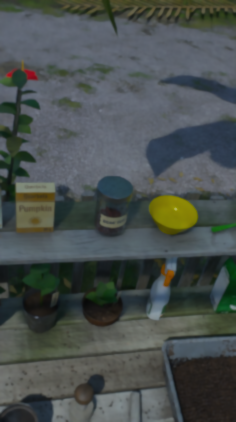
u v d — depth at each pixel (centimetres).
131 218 101.3
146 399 106.2
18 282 229.3
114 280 240.2
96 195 294.2
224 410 102.1
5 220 94.6
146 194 303.4
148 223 100.9
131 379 109.6
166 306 121.7
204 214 106.6
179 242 97.8
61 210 99.8
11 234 91.9
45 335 115.3
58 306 112.0
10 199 153.8
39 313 111.6
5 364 109.5
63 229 96.0
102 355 113.5
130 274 245.3
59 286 231.4
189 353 112.3
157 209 101.7
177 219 101.5
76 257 90.0
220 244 99.4
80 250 91.4
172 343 108.7
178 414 95.2
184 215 101.9
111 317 117.3
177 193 309.7
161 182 316.9
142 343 117.9
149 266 143.3
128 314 124.4
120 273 143.2
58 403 102.3
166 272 109.7
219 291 126.1
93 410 102.3
